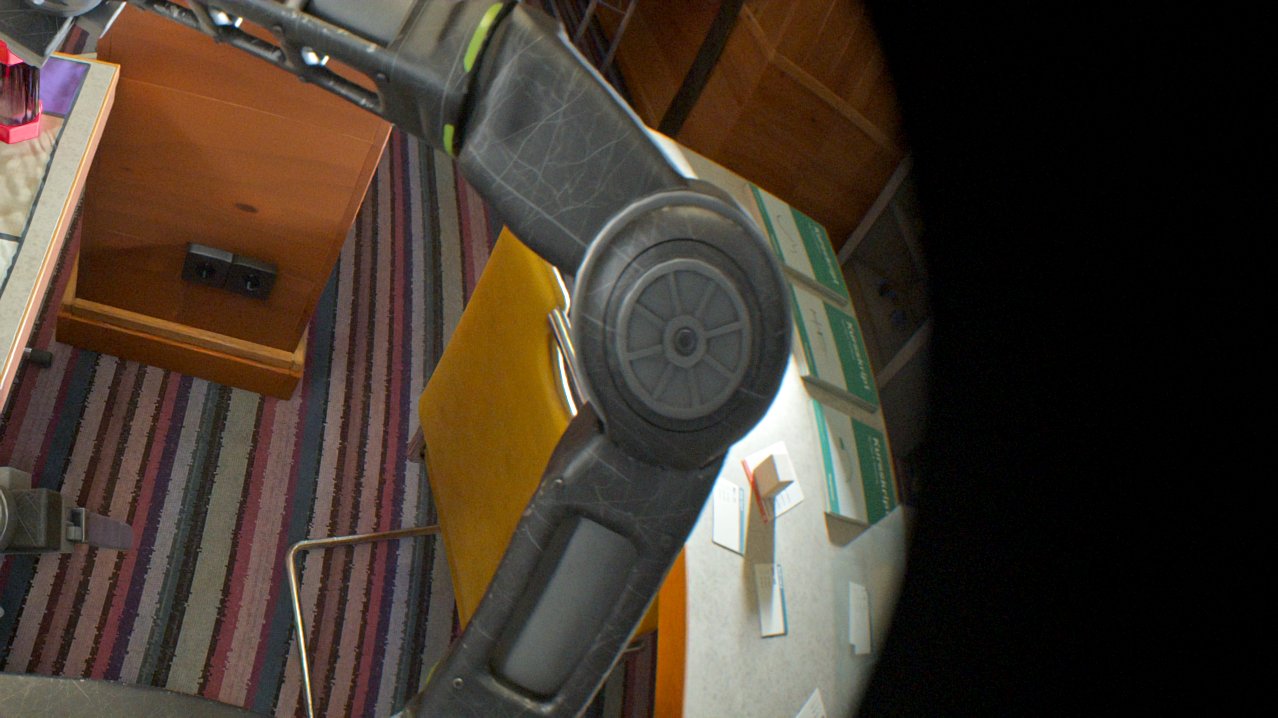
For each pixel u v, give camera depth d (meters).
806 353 0.901
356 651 1.433
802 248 1.043
